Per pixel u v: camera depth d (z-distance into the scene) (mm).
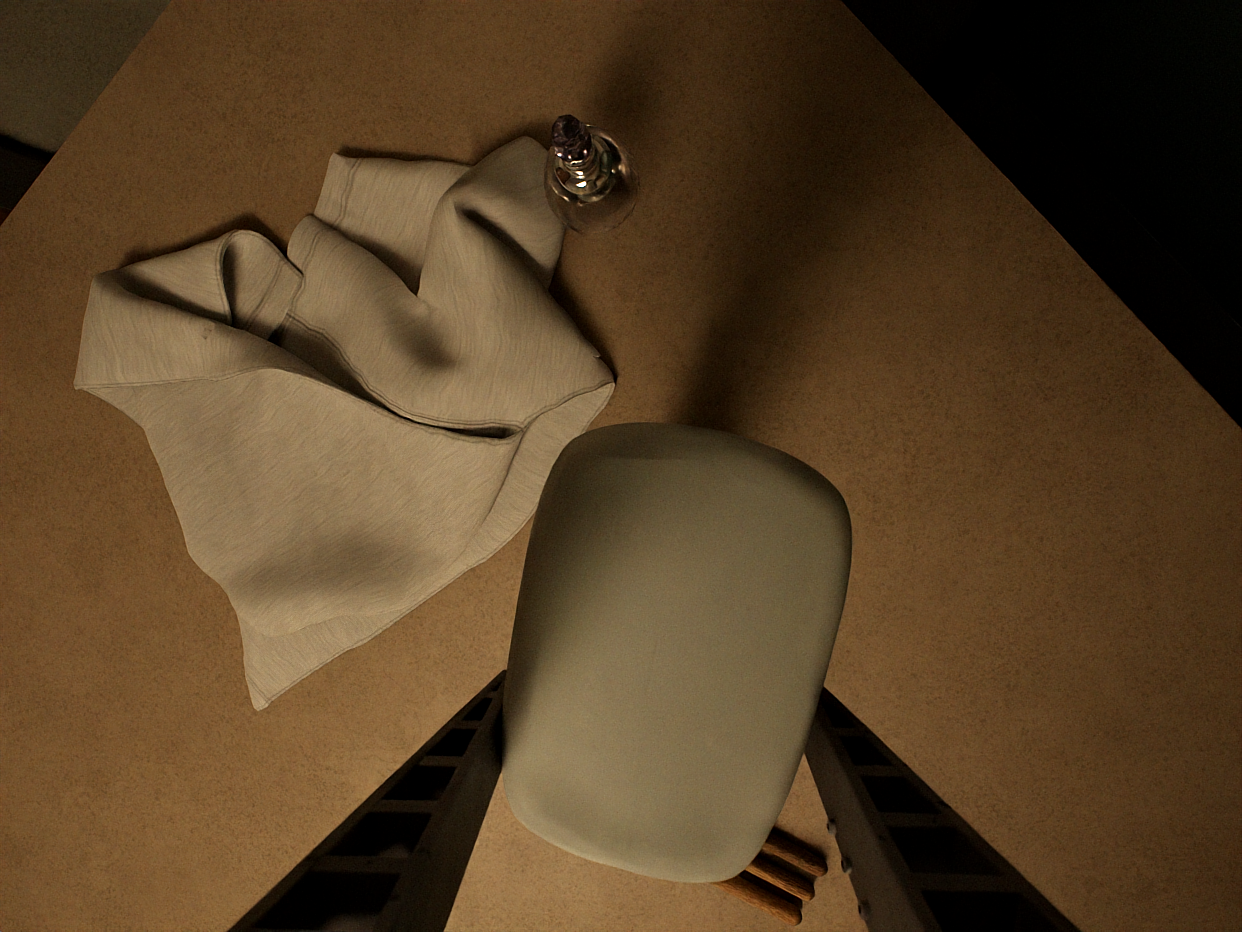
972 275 338
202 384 384
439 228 317
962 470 349
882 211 340
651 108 349
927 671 363
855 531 360
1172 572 341
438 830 97
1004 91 866
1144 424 335
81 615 431
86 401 413
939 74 908
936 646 361
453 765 114
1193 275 850
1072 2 693
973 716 362
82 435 416
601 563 123
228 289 387
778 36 337
